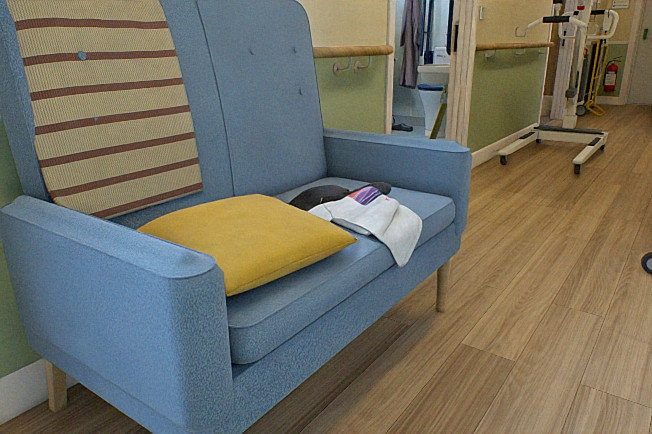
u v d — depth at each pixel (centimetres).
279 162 167.1
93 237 90.5
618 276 210.3
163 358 81.8
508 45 380.9
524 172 377.5
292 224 107.7
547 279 208.2
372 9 238.7
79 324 97.6
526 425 129.3
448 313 182.8
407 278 143.7
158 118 127.6
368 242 125.1
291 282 104.1
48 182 109.8
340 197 146.1
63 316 101.1
